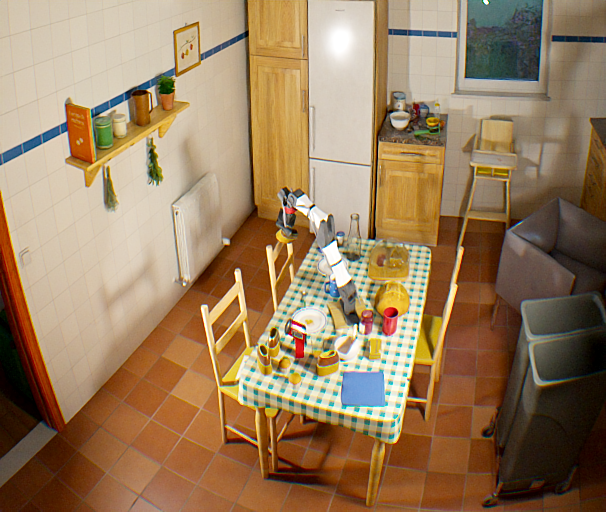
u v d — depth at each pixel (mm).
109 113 2793
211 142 4026
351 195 4161
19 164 2076
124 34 2940
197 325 3217
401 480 1886
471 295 3309
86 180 2541
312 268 2673
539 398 1443
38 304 2092
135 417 2312
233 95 4412
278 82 4413
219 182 4160
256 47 4462
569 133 3920
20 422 1996
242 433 2140
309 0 4131
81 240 2488
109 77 2799
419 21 4430
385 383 1792
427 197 3961
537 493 1508
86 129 2365
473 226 4232
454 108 4371
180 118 3570
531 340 1690
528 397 1525
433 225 3959
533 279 2512
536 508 1419
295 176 4448
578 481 1444
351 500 1810
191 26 3682
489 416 2162
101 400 2384
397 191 4064
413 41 4471
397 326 2141
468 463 1881
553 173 4011
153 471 1947
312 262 2729
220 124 4178
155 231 3222
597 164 3514
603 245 2497
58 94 2377
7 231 1932
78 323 2381
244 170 4649
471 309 3155
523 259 2620
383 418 1602
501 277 2811
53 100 2338
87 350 2422
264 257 4083
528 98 4035
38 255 2143
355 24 3996
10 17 2051
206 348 2992
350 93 4072
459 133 4372
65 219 2375
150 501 1746
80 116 2372
